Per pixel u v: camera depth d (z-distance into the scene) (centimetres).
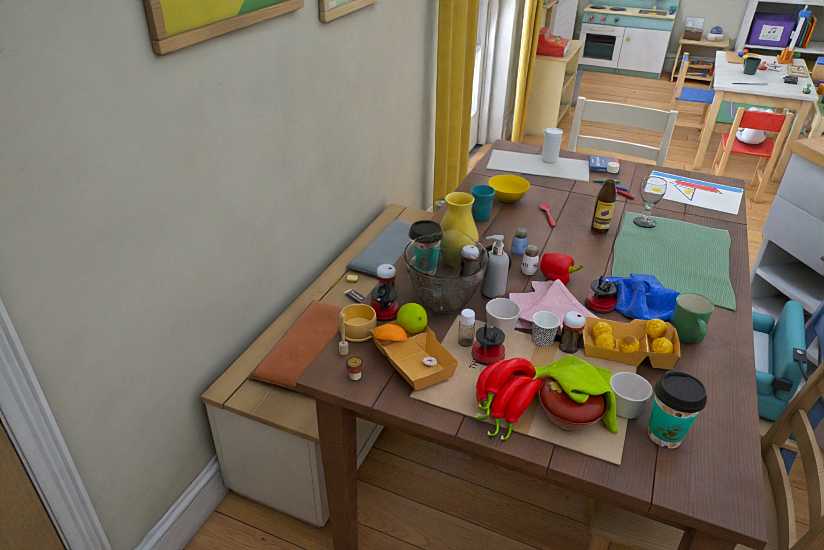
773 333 177.6
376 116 234.1
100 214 124.7
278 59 168.0
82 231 121.6
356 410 125.9
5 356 111.0
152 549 164.9
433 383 127.2
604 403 117.8
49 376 122.6
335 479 147.5
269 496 181.7
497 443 116.6
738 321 149.3
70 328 124.5
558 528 185.4
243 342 184.8
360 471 201.1
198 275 157.8
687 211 195.9
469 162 407.9
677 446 116.7
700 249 176.4
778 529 136.8
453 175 300.0
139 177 131.9
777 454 147.2
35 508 127.4
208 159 150.9
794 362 151.9
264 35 160.0
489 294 154.3
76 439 133.0
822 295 212.2
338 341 140.2
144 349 145.8
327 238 219.9
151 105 130.4
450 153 292.9
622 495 108.5
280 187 183.6
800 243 204.1
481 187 187.8
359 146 226.6
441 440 120.2
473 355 135.1
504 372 118.4
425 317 134.5
